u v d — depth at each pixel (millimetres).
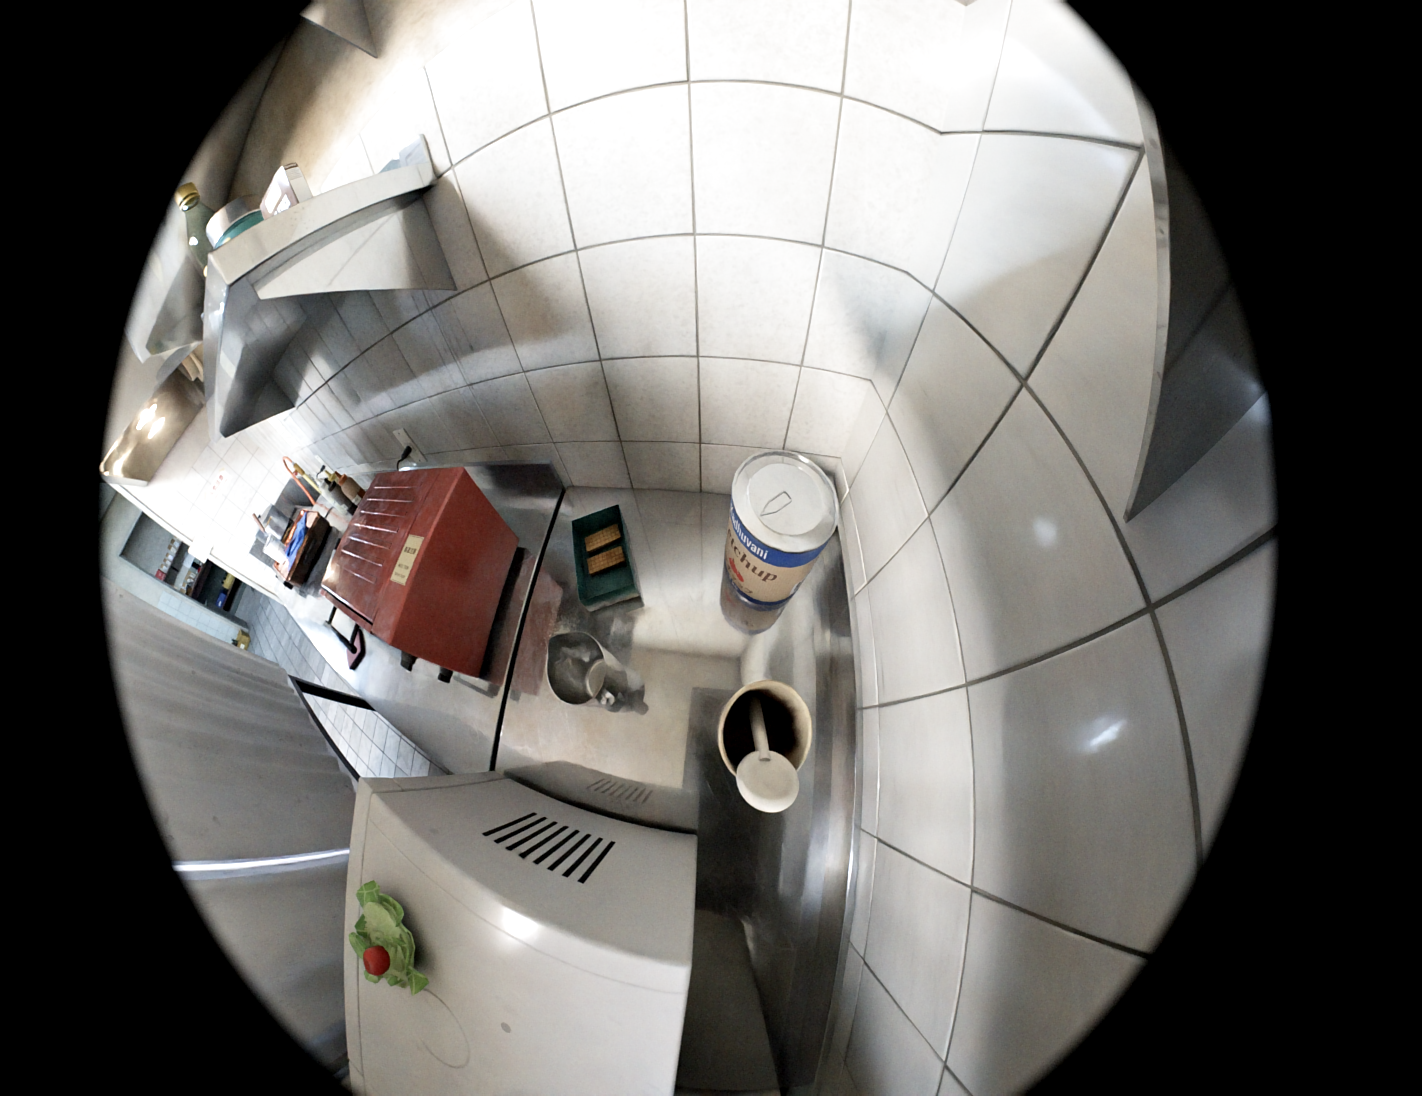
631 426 489
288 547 492
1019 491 119
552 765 360
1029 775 73
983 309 127
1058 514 86
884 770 234
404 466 627
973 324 143
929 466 231
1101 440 53
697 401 436
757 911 241
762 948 207
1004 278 98
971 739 133
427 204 169
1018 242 74
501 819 206
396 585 273
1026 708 91
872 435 356
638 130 156
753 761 266
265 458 589
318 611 470
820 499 372
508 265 264
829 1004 111
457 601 371
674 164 185
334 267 98
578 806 330
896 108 93
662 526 567
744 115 139
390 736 919
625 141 164
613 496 610
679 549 542
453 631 358
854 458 420
